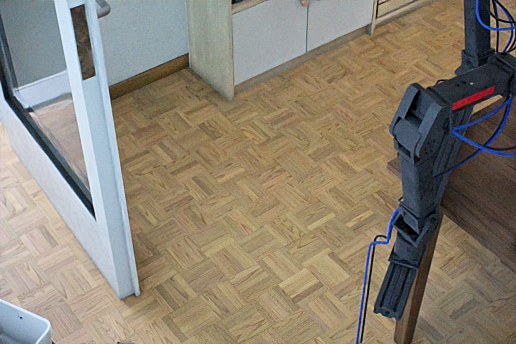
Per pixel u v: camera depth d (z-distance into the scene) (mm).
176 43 3589
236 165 3229
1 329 2634
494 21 3939
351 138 3340
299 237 2957
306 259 2883
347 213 3040
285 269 2851
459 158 2144
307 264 2867
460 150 2166
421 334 2654
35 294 2779
